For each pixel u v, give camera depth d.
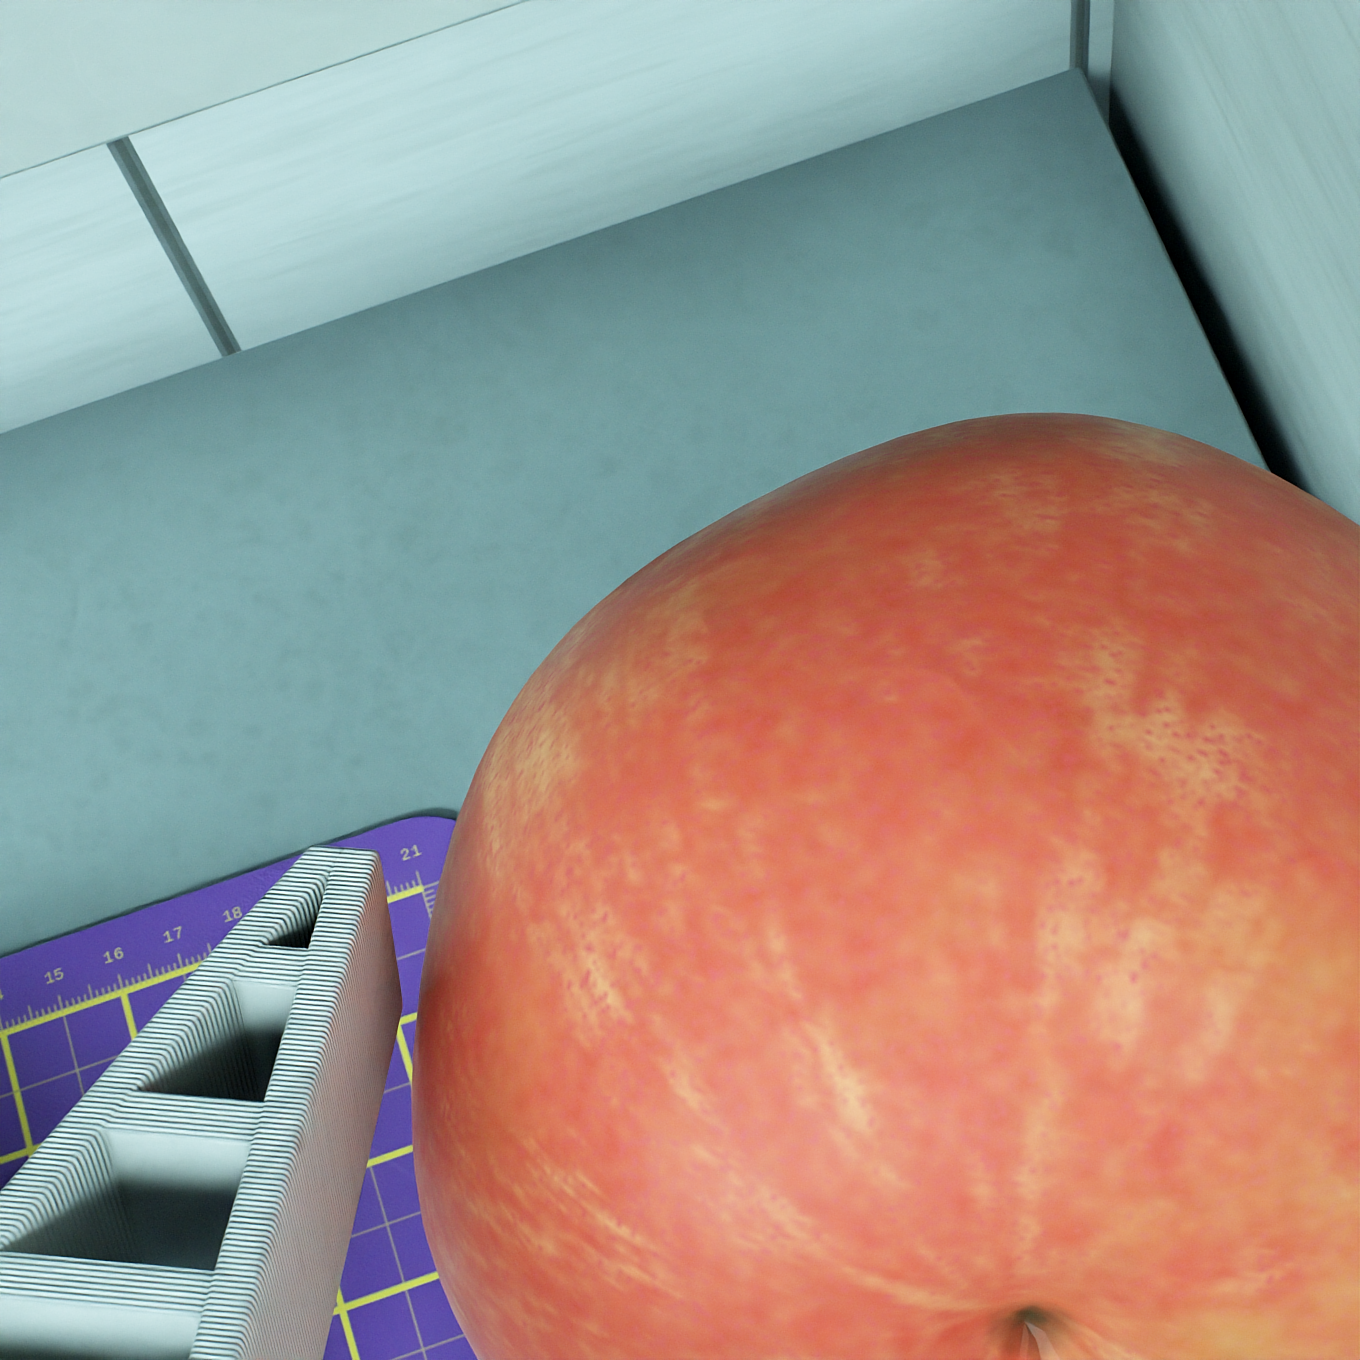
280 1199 0.160
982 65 0.618
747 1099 0.161
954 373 0.604
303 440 0.615
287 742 0.588
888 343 0.609
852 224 0.621
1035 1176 0.158
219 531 0.608
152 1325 0.156
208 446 0.616
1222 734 0.161
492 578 0.597
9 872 0.583
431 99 0.566
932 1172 0.159
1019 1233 0.160
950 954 0.157
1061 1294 0.164
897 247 0.618
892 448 0.185
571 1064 0.167
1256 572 0.171
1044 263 0.612
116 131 0.470
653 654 0.173
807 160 0.628
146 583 0.605
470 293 0.624
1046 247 0.614
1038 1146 0.157
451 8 0.469
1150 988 0.156
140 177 0.558
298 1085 0.165
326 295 0.616
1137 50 0.606
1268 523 0.176
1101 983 0.156
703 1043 0.162
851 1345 0.164
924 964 0.157
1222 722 0.162
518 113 0.579
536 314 0.621
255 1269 0.156
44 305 0.586
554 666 0.185
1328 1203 0.159
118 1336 0.157
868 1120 0.159
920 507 0.174
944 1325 0.165
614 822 0.167
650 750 0.167
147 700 0.595
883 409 0.603
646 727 0.169
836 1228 0.161
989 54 0.615
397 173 0.584
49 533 0.612
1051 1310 0.167
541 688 0.184
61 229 0.565
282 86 0.547
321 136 0.565
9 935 0.578
